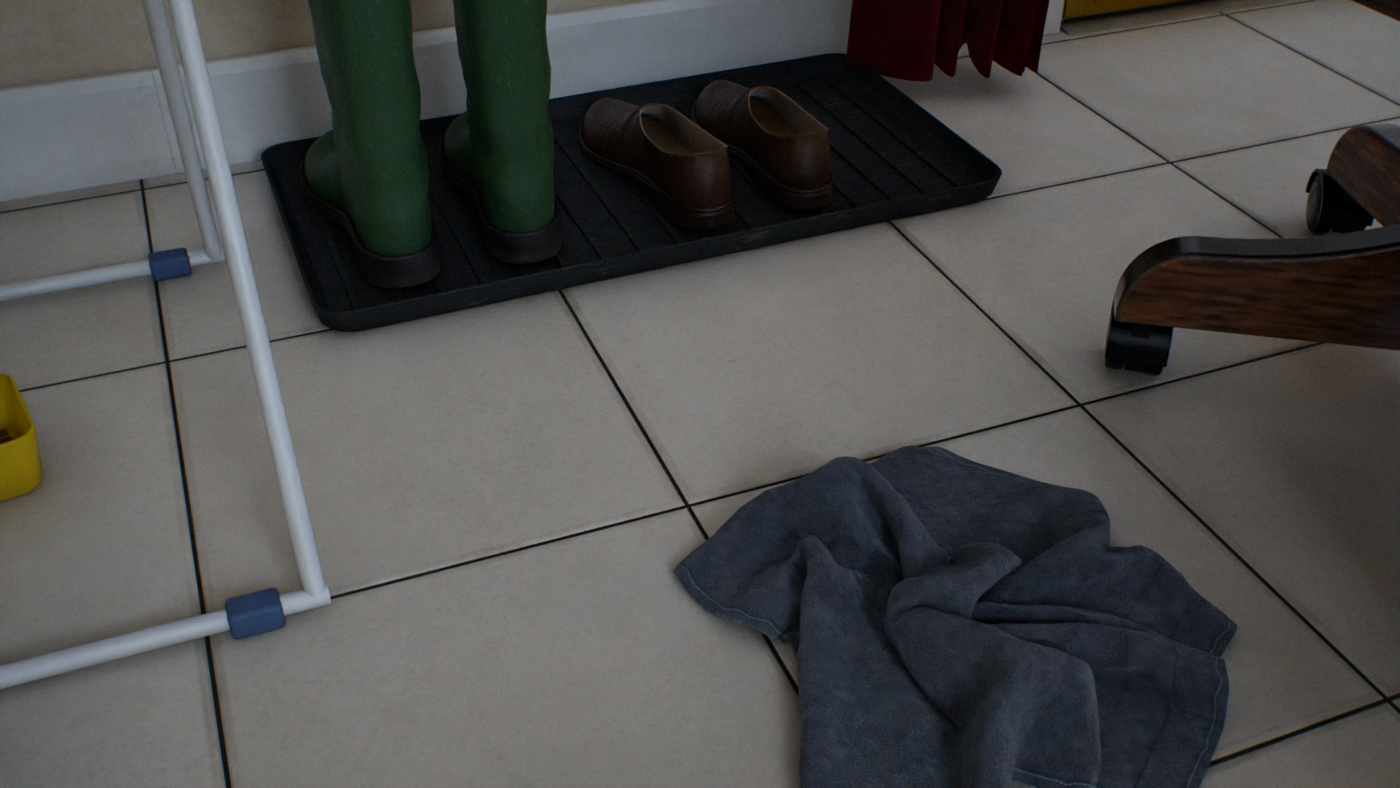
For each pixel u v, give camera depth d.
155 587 1.002
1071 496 1.058
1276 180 1.532
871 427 1.161
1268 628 0.972
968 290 1.340
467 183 1.451
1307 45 1.853
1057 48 1.842
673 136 1.564
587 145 1.554
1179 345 1.263
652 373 1.224
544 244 1.348
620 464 1.119
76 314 1.299
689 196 1.394
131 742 0.886
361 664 0.941
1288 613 0.984
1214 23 1.918
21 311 1.303
